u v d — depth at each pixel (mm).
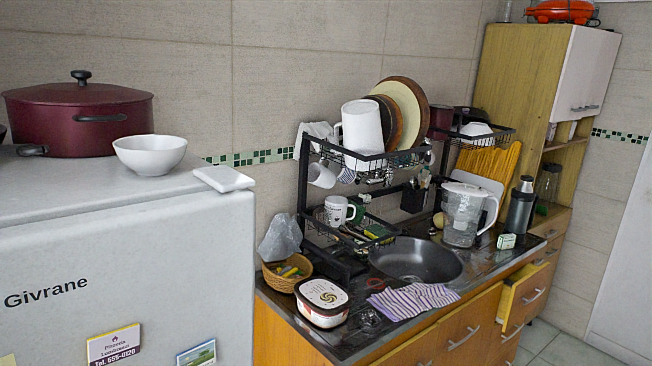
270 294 1411
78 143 702
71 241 477
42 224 480
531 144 2003
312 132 1421
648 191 2283
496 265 1721
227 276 639
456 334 1626
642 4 2173
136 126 764
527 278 1845
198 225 580
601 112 2382
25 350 479
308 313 1284
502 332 1984
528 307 1975
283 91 1401
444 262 1855
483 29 2089
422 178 1905
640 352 2437
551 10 1878
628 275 2418
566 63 1837
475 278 1608
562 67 1855
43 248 461
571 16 1855
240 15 1225
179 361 617
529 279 1867
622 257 2426
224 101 1269
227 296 650
